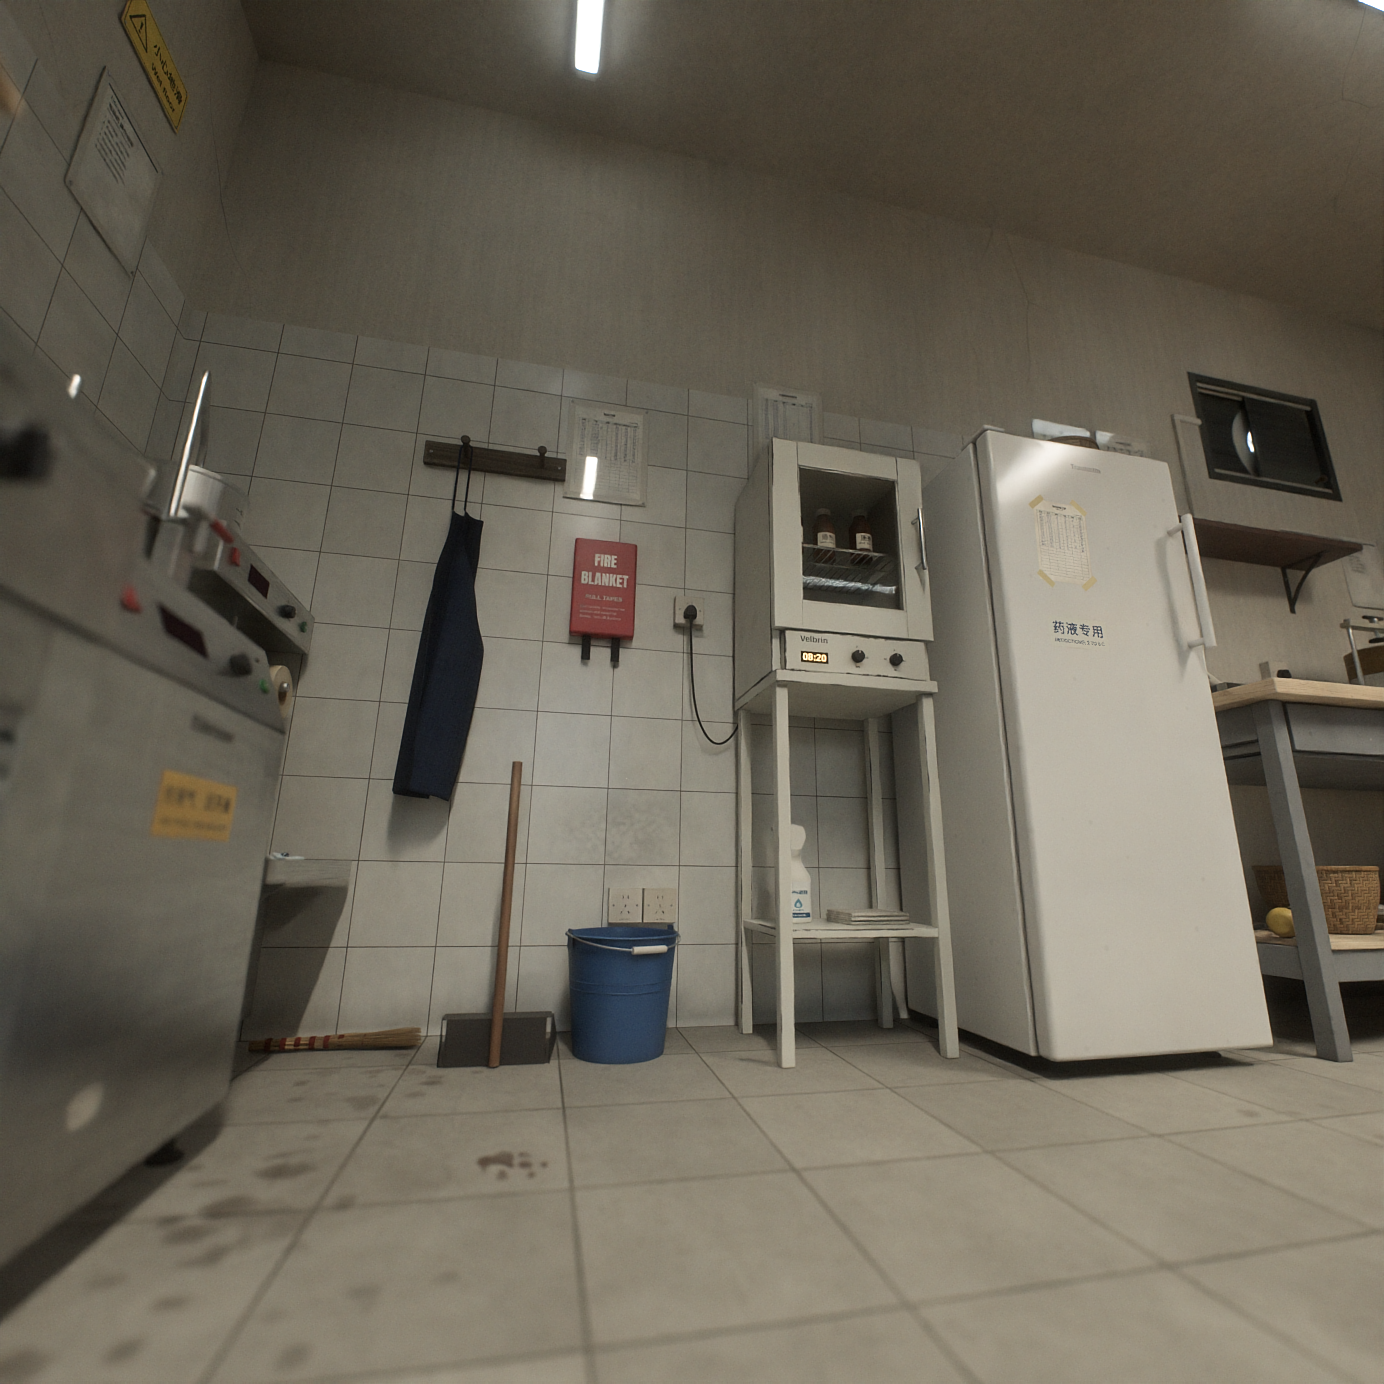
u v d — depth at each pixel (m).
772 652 1.609
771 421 2.212
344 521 1.829
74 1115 0.633
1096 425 2.553
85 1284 0.629
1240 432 2.814
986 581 1.602
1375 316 3.058
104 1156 0.684
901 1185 0.867
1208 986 1.396
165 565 0.875
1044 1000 1.320
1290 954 1.549
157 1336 0.563
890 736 2.036
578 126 2.332
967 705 1.635
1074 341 2.640
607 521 2.002
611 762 1.830
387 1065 1.344
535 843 1.736
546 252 2.189
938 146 2.378
